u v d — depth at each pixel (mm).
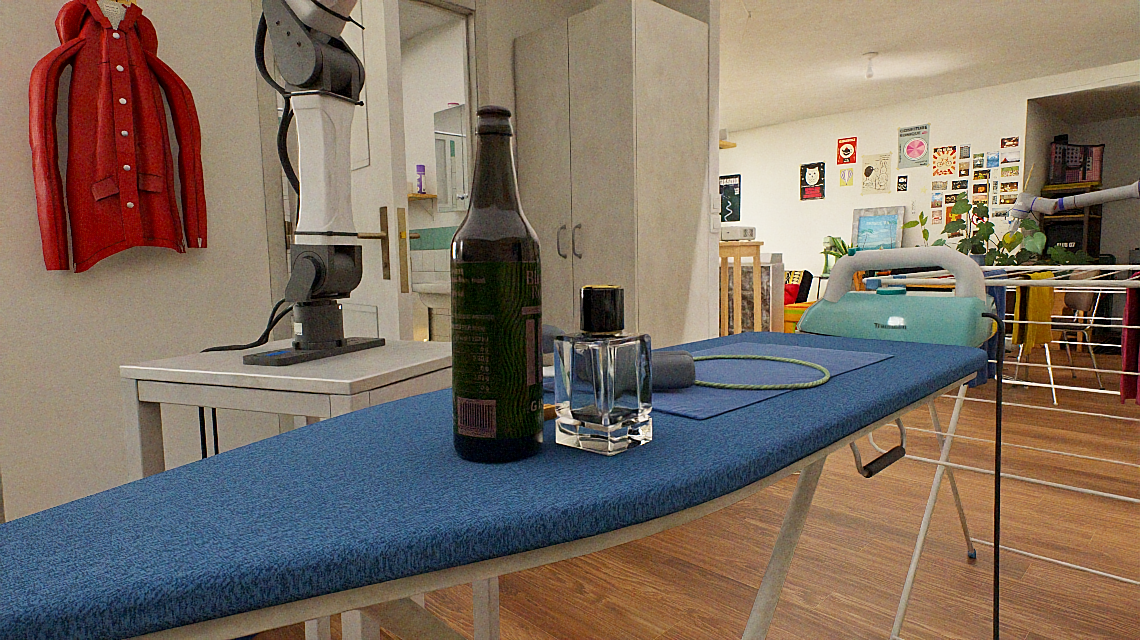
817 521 2381
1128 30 4733
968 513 2435
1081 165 6481
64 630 251
